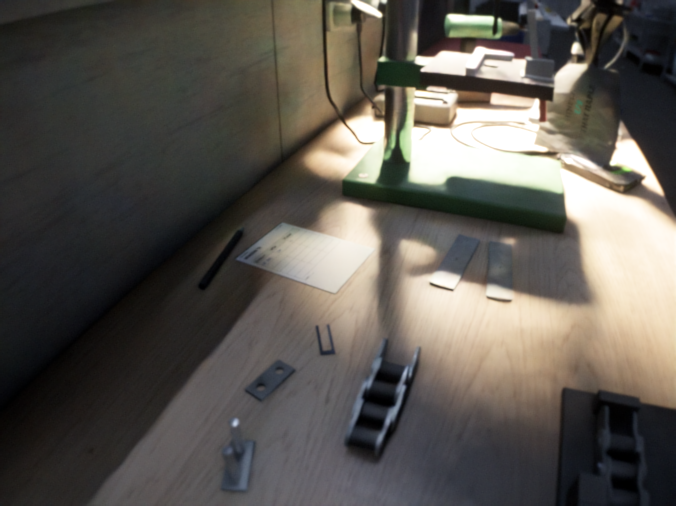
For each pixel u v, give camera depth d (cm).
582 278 53.5
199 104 59.6
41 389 40.0
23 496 30.4
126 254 52.2
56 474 32.5
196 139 60.7
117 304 51.3
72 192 43.0
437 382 41.1
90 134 43.7
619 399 34.3
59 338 44.2
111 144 46.7
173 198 58.6
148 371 42.6
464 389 40.3
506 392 39.7
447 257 57.4
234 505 31.3
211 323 48.6
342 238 62.5
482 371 42.0
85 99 42.0
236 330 47.6
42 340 42.1
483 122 104.5
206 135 62.6
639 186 76.0
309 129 94.6
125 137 48.4
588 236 61.7
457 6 260.7
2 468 32.3
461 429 36.6
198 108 59.6
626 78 598.7
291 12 77.3
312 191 74.7
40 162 38.6
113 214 49.1
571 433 34.2
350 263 57.3
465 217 66.7
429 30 192.0
